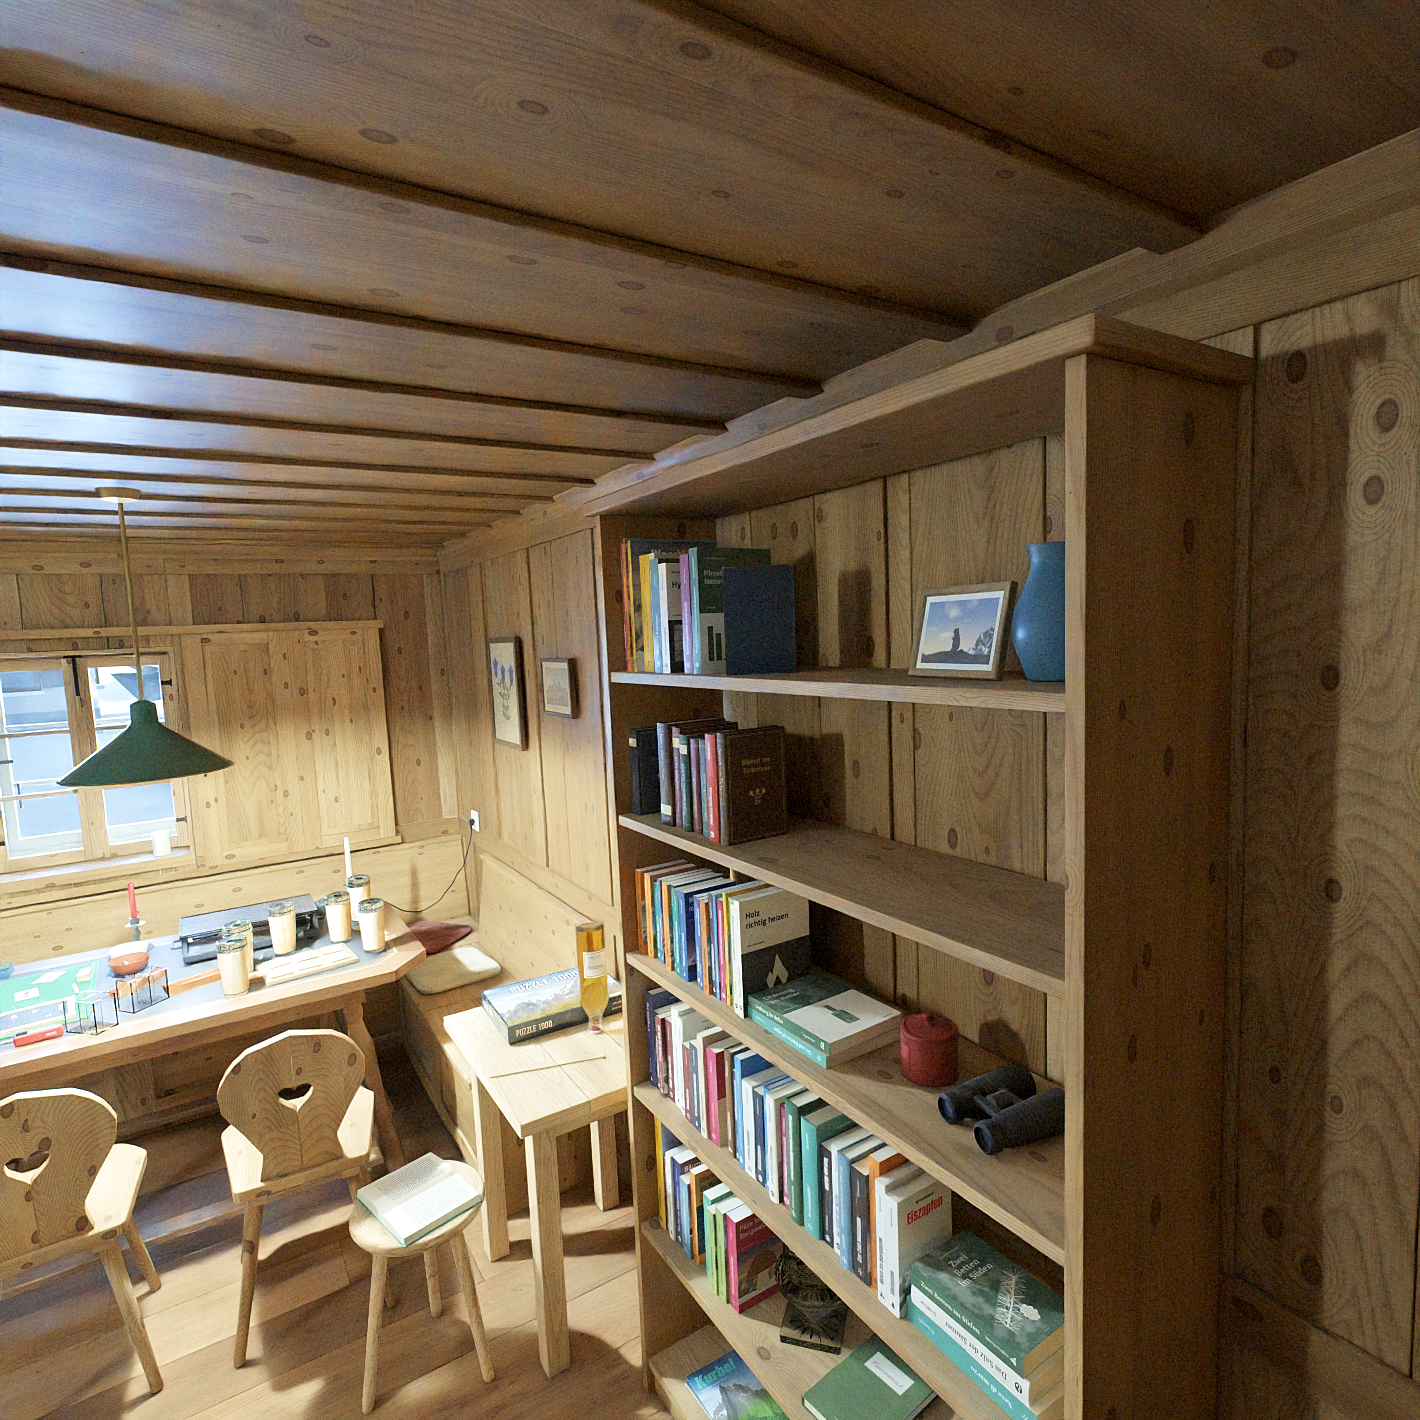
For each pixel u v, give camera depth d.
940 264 1.047
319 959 2.735
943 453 1.278
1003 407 1.013
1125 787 0.897
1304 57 0.681
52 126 0.675
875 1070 1.333
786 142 0.769
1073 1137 0.907
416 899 3.973
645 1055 1.915
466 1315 2.231
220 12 0.583
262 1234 2.573
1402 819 0.888
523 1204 2.634
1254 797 1.011
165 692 3.560
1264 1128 1.035
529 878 3.288
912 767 1.489
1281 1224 1.029
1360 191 0.848
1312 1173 0.994
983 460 1.299
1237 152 0.818
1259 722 0.998
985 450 1.268
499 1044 2.247
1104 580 0.852
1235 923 1.032
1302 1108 0.997
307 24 0.598
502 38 0.620
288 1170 2.148
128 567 2.184
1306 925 0.975
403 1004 3.515
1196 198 0.906
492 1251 2.415
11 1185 1.855
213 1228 2.610
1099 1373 0.943
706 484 1.460
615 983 2.479
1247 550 0.983
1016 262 1.050
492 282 1.043
